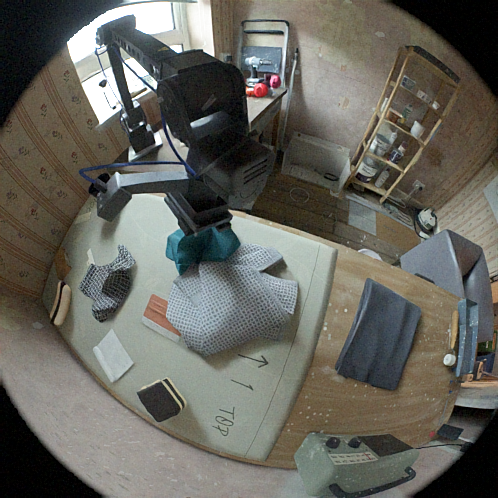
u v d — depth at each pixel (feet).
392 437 0.512
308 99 3.507
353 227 4.404
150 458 0.382
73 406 0.353
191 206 0.705
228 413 0.794
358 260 1.210
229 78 0.337
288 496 0.293
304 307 1.078
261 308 0.968
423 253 2.295
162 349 0.940
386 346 0.921
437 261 1.920
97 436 0.290
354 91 2.722
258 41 2.094
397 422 0.653
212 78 0.313
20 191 0.476
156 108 1.944
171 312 0.950
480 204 2.087
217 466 0.535
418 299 1.079
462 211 2.997
